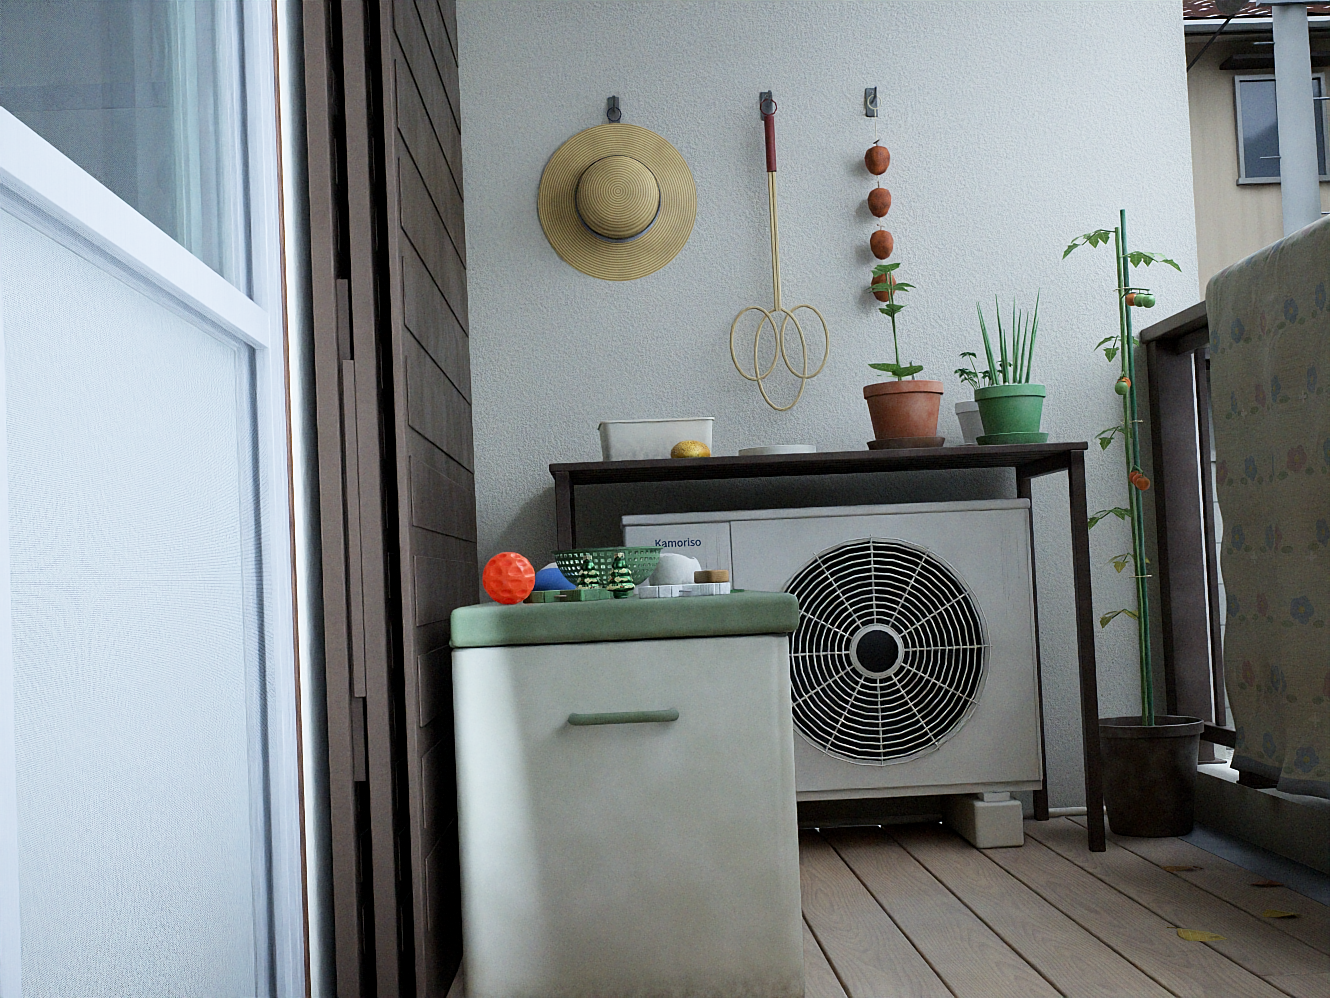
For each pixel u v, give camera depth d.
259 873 1.672
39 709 1.136
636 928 1.936
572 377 3.327
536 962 1.931
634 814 1.942
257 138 1.814
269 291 1.812
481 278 3.330
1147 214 3.379
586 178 3.240
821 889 2.660
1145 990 1.951
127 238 1.278
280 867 1.780
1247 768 2.796
